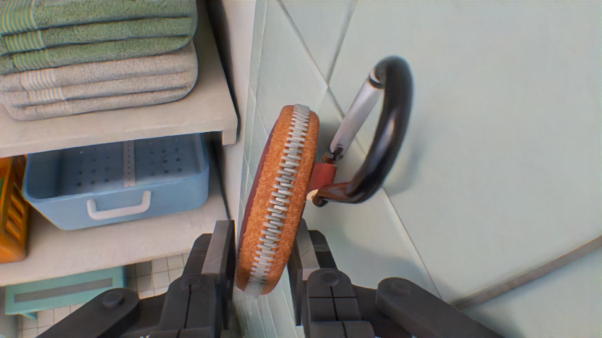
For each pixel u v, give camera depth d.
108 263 0.603
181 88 0.370
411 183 0.104
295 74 0.188
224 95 0.407
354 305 0.076
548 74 0.058
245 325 0.749
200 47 0.458
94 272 0.839
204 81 0.416
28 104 0.303
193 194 0.631
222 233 0.110
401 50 0.098
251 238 0.094
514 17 0.062
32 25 0.243
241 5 0.318
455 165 0.085
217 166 0.851
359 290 0.089
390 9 0.099
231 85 0.444
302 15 0.165
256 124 0.305
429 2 0.084
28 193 0.509
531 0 0.057
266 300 0.404
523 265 0.069
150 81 0.341
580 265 0.056
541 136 0.061
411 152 0.101
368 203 0.131
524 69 0.062
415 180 0.101
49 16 0.244
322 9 0.143
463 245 0.086
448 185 0.088
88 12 0.256
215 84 0.416
